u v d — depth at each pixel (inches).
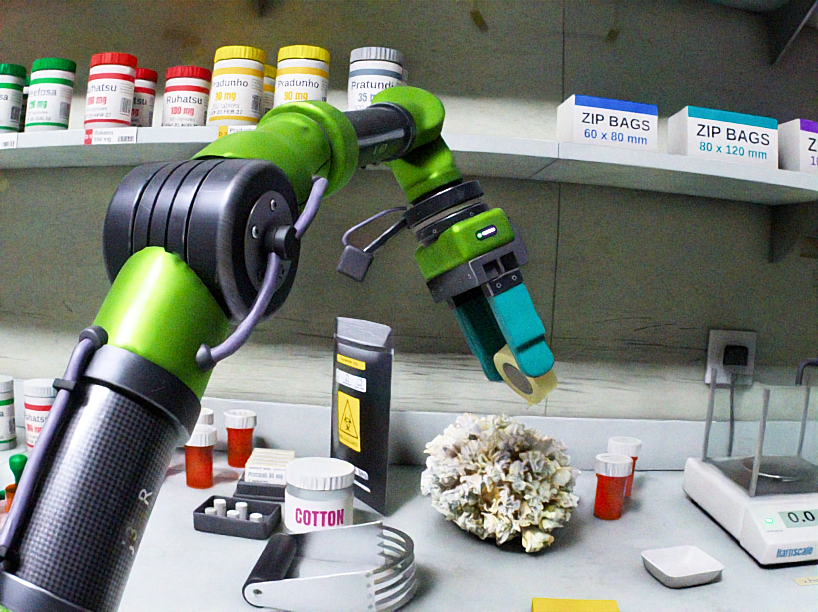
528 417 41.10
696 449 41.26
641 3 39.31
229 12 39.42
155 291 10.85
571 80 39.80
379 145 19.01
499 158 32.43
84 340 10.11
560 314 41.01
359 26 39.54
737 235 40.57
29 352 41.26
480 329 24.66
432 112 22.73
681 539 30.25
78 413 9.77
